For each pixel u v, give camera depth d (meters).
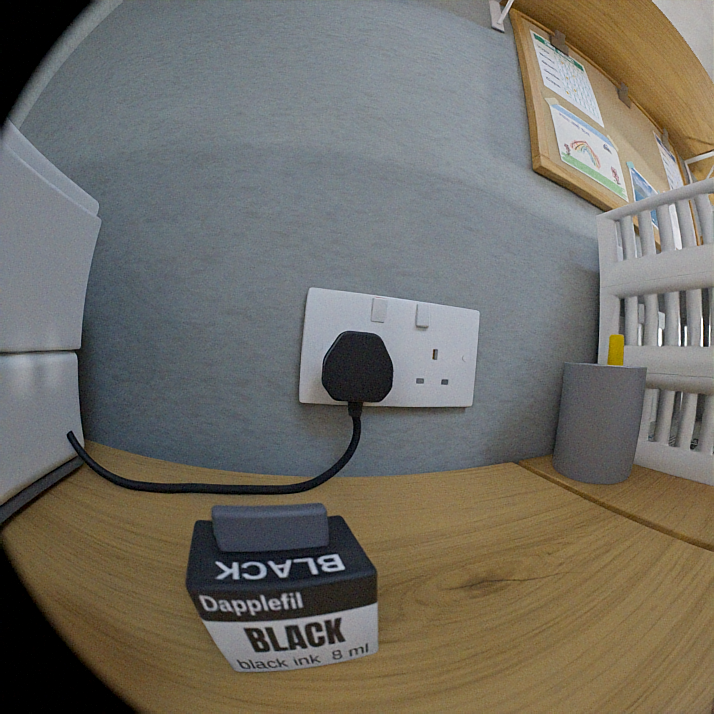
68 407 0.069
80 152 0.093
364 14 0.214
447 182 0.254
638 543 0.105
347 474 0.216
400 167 0.236
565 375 0.236
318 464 0.207
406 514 0.152
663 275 0.218
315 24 0.192
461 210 0.260
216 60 0.152
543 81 0.310
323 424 0.210
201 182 0.168
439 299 0.249
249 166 0.184
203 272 0.174
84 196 0.067
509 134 0.289
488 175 0.273
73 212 0.059
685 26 0.370
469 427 0.260
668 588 0.063
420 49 0.245
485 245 0.269
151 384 0.154
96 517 0.053
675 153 0.550
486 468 0.234
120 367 0.141
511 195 0.284
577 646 0.050
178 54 0.127
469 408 0.260
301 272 0.205
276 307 0.198
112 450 0.114
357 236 0.222
